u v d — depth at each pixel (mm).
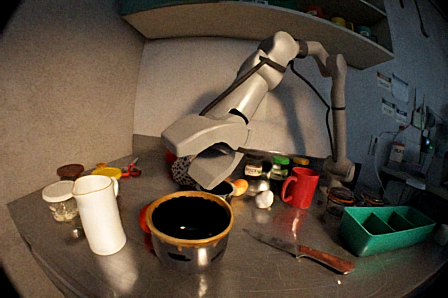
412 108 542
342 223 250
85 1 206
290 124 635
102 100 443
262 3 362
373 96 569
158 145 649
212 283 150
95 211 136
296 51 252
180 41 590
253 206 365
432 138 551
